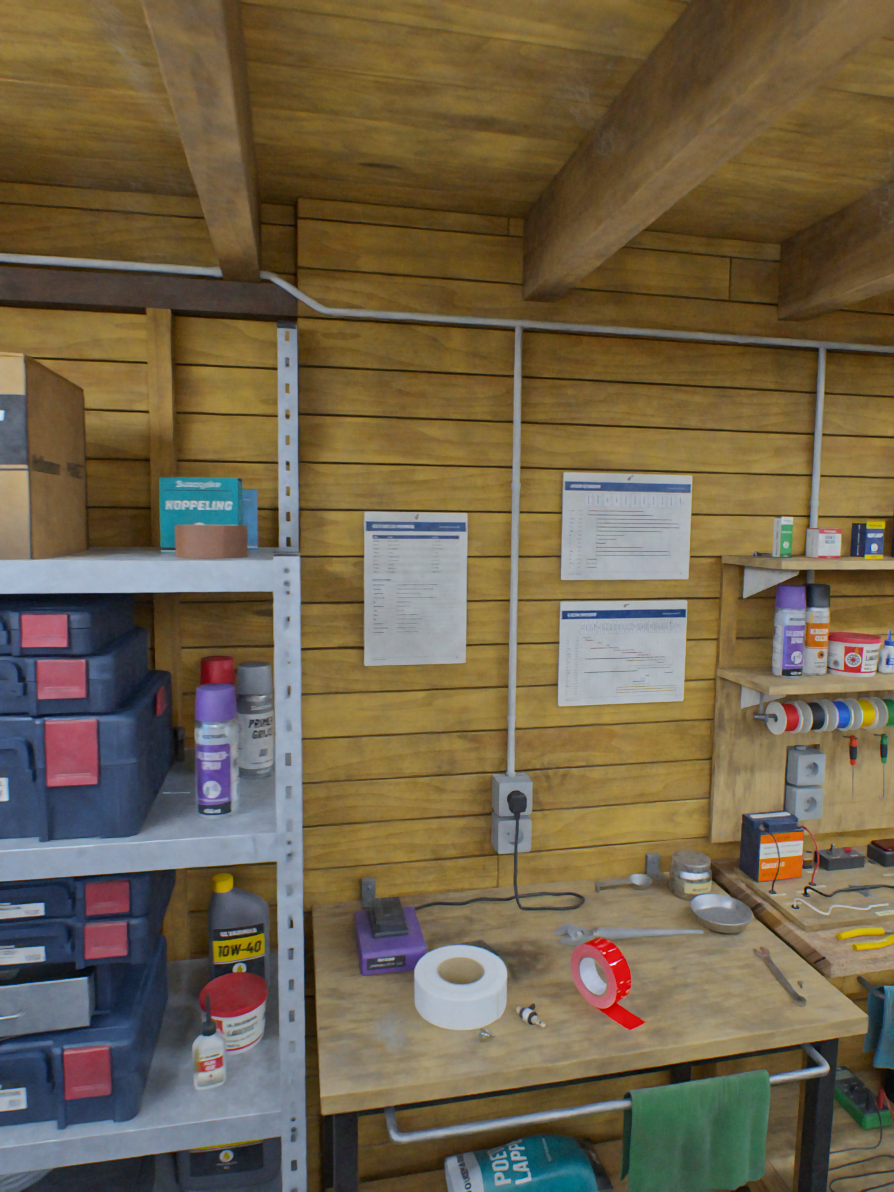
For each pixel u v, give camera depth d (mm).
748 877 1669
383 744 1612
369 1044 1175
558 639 1671
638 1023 1230
